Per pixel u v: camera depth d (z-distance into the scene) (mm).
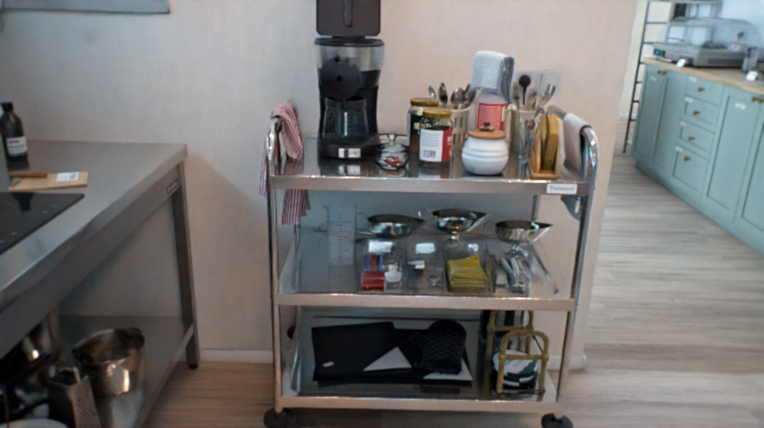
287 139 1736
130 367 1885
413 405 1832
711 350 2599
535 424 2124
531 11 2006
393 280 1777
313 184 1608
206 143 2153
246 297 2349
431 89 1923
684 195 4458
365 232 2122
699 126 4160
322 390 1866
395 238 1991
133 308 2365
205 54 2054
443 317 2284
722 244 3709
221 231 2260
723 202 3870
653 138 4835
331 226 2253
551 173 1668
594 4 1999
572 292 1713
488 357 2023
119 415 1804
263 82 2083
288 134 1727
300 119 2124
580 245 1664
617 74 2071
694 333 2725
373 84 1745
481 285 1784
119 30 2030
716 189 3951
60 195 1572
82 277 1442
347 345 2074
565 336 1761
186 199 2183
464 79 2078
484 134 1633
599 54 2050
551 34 2030
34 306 1244
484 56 1771
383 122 2126
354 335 2135
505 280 1792
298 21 2018
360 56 1678
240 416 2127
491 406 1832
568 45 2041
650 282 3195
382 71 2070
